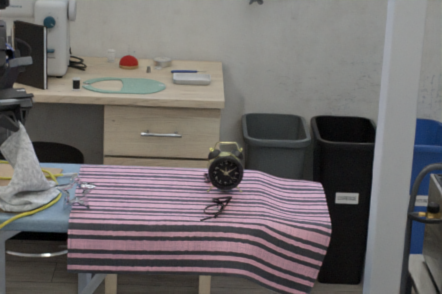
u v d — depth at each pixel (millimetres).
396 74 2515
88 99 3879
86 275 3283
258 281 2461
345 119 4465
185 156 3967
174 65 4325
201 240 2453
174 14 4364
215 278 4351
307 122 4503
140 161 3970
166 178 2730
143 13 4361
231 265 2435
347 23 4386
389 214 2615
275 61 4426
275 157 4160
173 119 3926
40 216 2469
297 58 4424
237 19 4374
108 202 2563
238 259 2438
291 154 4157
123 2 4347
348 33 4397
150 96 3901
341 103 4482
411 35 2489
